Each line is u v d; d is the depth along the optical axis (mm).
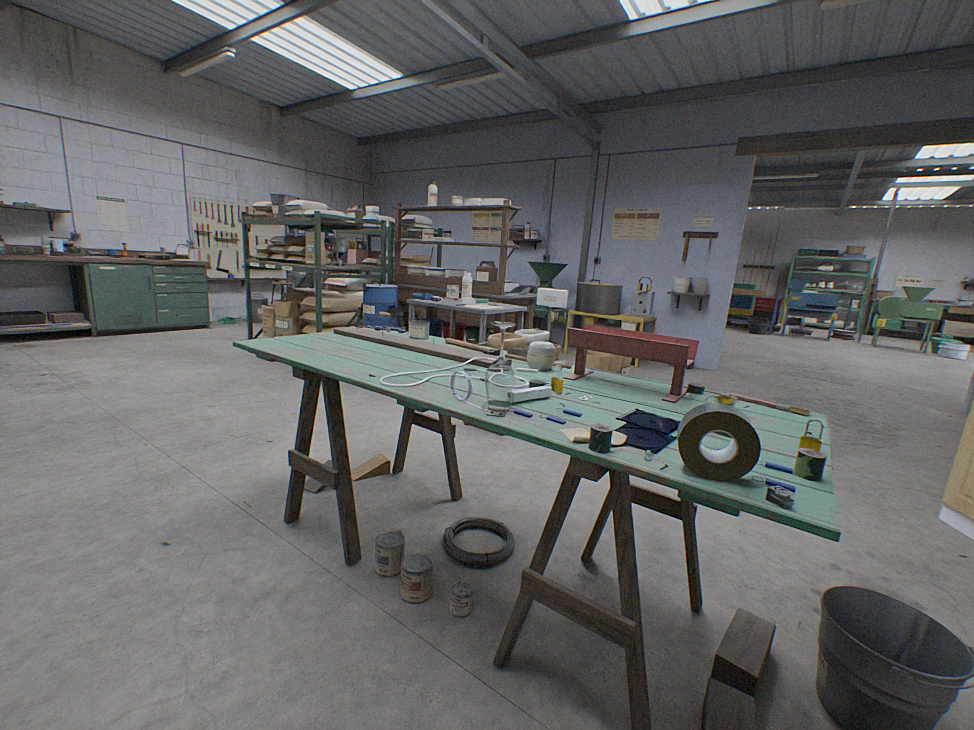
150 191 5837
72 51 5034
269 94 6487
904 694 1082
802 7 3514
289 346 1819
